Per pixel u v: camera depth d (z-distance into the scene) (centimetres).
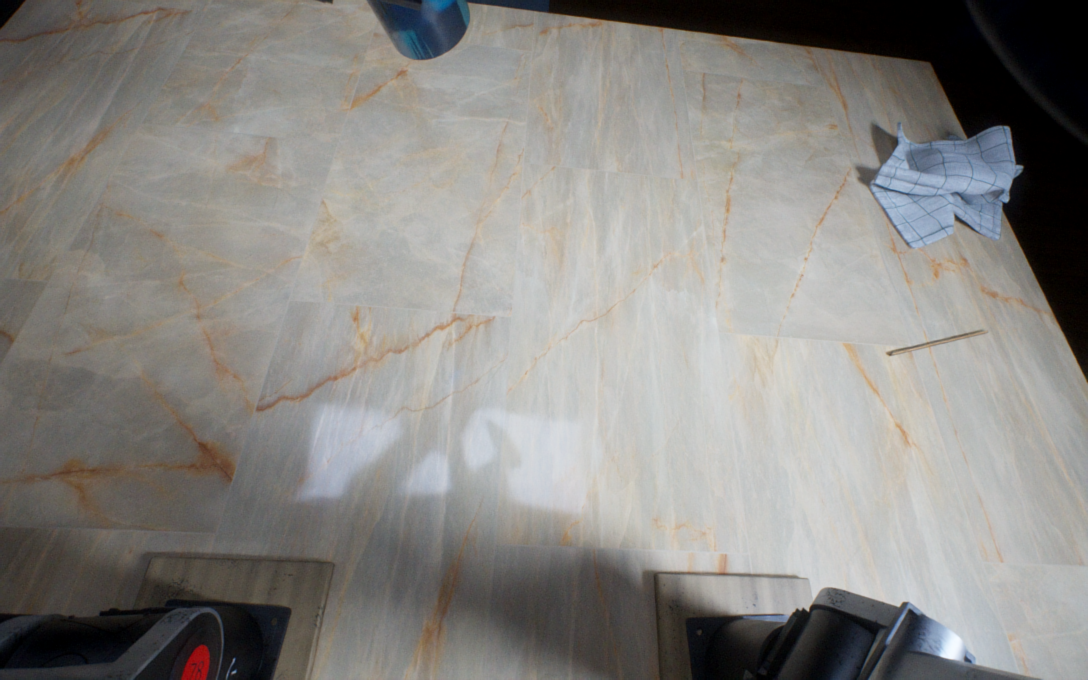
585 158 66.3
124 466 43.5
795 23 226.8
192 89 64.2
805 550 46.6
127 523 41.5
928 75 83.8
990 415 55.3
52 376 46.2
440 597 41.6
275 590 39.7
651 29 81.1
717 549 45.8
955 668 23.4
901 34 232.4
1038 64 5.9
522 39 76.2
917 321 60.1
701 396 52.5
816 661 29.0
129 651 24.0
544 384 51.2
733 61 79.6
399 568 42.2
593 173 65.3
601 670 40.5
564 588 42.9
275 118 63.5
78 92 61.9
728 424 51.4
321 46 70.6
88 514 41.5
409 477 45.6
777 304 59.0
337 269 54.6
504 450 47.7
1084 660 44.9
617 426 50.0
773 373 54.7
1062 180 197.2
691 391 52.7
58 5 68.5
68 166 56.8
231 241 54.7
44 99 60.8
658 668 41.0
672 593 42.7
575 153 66.5
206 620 28.2
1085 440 55.2
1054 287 170.8
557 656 40.6
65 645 25.0
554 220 61.0
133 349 48.2
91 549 40.4
